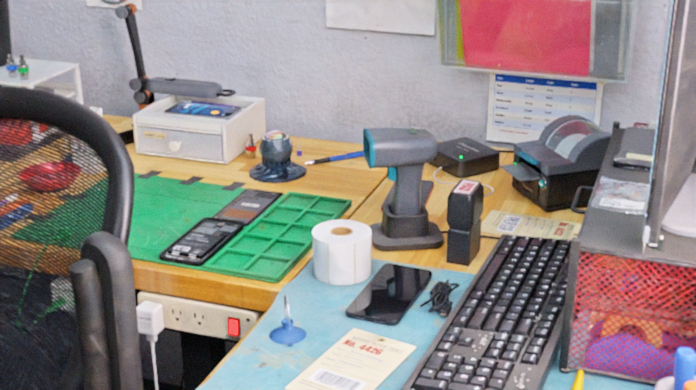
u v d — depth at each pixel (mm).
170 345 2314
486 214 1534
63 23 2093
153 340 1417
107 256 1064
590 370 1100
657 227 901
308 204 1603
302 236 1486
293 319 1224
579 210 1215
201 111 1852
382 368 1115
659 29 1682
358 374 1104
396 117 1908
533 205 1567
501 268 1323
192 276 1376
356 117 1937
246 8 1934
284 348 1160
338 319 1224
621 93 1743
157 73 2058
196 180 1715
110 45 2073
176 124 1789
